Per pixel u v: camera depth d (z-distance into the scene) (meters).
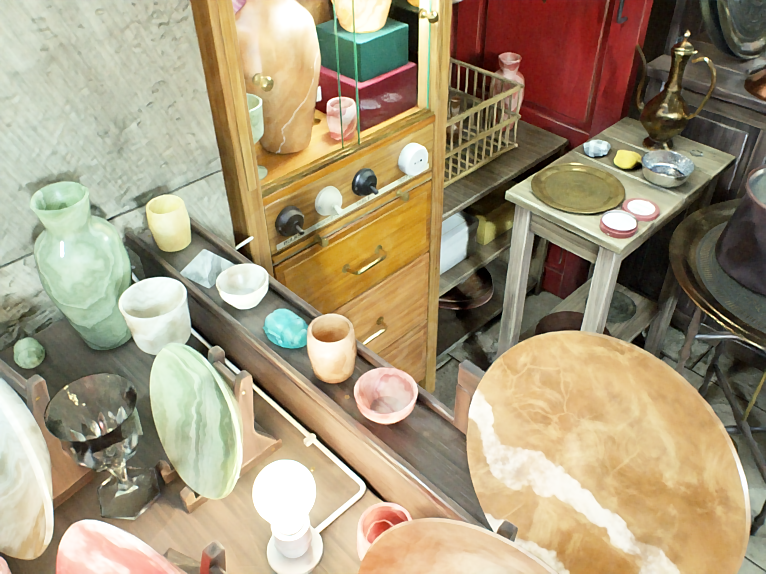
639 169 1.777
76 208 0.857
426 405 0.811
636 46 1.782
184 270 0.994
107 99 0.988
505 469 0.677
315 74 1.348
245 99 1.191
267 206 1.343
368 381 0.807
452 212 1.869
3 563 0.586
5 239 0.981
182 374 0.810
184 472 0.818
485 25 2.210
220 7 1.076
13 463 0.770
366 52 1.431
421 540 0.559
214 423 0.803
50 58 0.910
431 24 1.453
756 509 1.877
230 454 0.785
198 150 1.137
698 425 0.540
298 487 0.670
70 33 0.913
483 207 2.155
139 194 1.097
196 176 1.161
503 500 0.678
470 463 0.687
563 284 2.465
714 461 0.537
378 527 0.749
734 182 1.922
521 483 0.672
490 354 2.322
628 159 1.759
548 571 0.475
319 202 1.425
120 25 0.953
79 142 0.989
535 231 1.747
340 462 0.841
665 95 1.766
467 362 0.717
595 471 0.620
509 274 1.872
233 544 0.771
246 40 1.272
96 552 0.584
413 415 0.800
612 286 1.668
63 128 0.964
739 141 1.854
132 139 1.043
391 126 1.528
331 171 1.421
